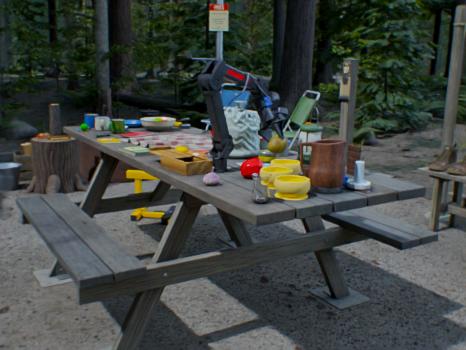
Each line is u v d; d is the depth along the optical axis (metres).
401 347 2.188
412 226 2.415
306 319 2.416
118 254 2.000
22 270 2.909
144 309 2.035
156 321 2.372
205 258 2.095
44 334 2.241
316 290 2.717
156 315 2.428
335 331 2.312
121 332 2.020
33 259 3.071
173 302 2.561
